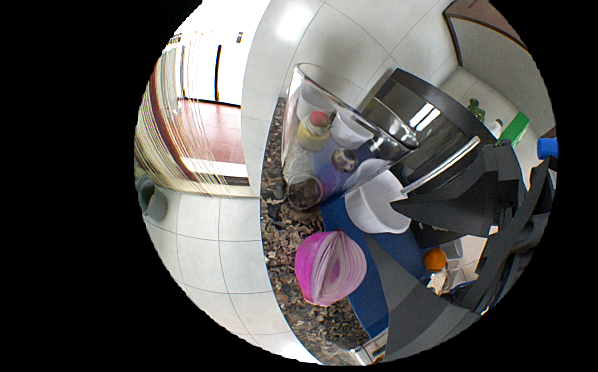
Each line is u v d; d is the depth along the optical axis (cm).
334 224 14.6
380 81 34.8
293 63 22.8
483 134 11.3
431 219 6.2
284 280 6.9
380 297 8.9
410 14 15.2
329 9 13.5
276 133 19.5
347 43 22.2
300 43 19.1
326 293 5.5
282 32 15.2
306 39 18.7
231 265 32.9
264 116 31.7
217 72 66.3
